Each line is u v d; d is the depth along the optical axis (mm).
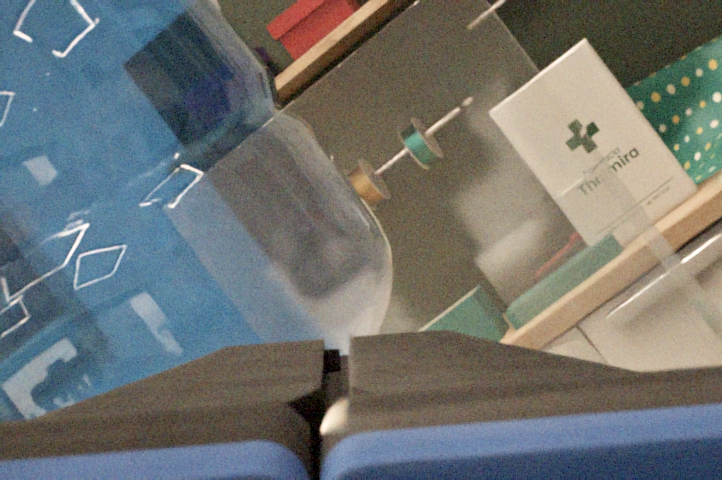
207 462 63
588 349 860
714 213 2066
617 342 2136
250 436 66
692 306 2110
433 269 2722
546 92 2258
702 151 2506
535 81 2258
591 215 2268
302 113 2723
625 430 63
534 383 70
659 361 2129
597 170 2262
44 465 64
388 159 2639
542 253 2682
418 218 2713
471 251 2705
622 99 2250
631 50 2603
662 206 2258
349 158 2719
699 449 61
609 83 2250
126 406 115
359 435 65
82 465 63
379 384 116
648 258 2091
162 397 118
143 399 118
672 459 61
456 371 119
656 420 64
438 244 2713
